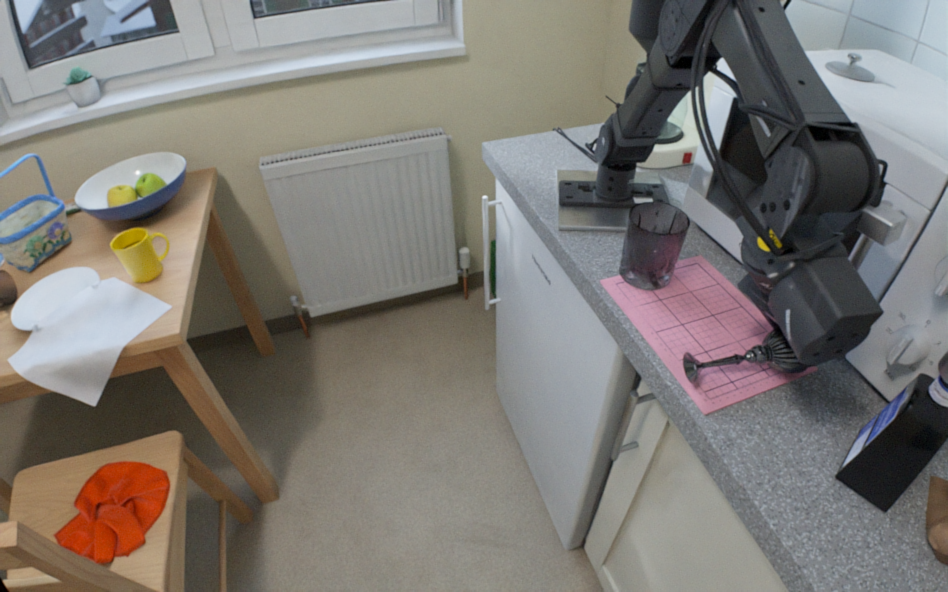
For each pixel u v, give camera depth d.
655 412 0.672
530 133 1.693
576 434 0.945
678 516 0.681
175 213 1.191
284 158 1.401
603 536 0.978
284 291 1.778
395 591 1.187
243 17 1.282
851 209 0.349
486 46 1.454
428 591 1.187
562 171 0.924
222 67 1.355
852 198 0.336
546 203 0.855
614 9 1.471
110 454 0.977
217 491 1.158
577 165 0.960
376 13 1.394
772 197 0.375
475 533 1.299
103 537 0.808
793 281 0.374
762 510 0.435
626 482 0.814
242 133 1.382
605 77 1.621
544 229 0.813
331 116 1.439
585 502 1.027
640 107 0.629
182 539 0.908
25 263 0.995
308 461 1.471
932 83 0.593
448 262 1.818
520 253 1.028
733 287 0.671
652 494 0.747
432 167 1.547
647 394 0.658
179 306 0.923
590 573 1.210
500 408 1.605
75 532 0.812
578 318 0.809
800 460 0.471
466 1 1.352
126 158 1.306
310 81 1.356
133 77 1.289
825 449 0.479
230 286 1.560
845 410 0.513
